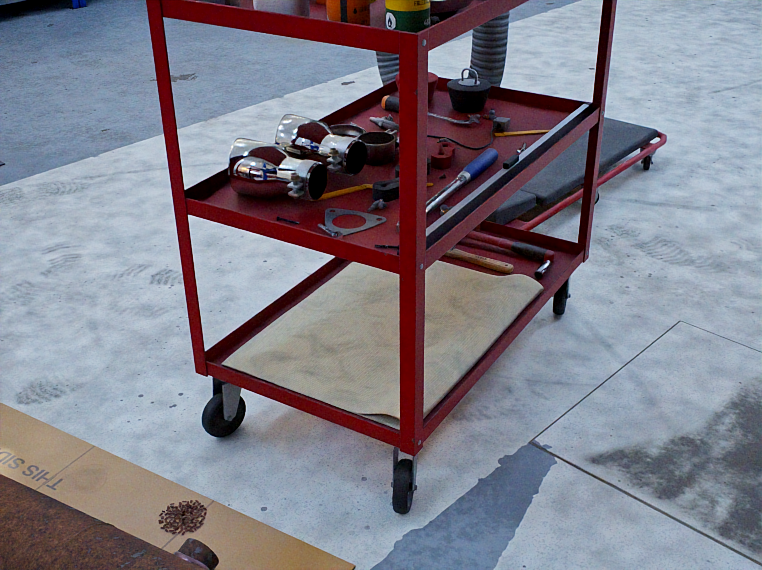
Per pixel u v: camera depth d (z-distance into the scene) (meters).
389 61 2.504
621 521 1.707
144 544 1.451
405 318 1.505
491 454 1.873
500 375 2.108
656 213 2.831
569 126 1.986
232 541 1.666
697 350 2.182
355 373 1.837
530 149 1.839
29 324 2.318
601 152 2.958
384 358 1.881
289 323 1.995
